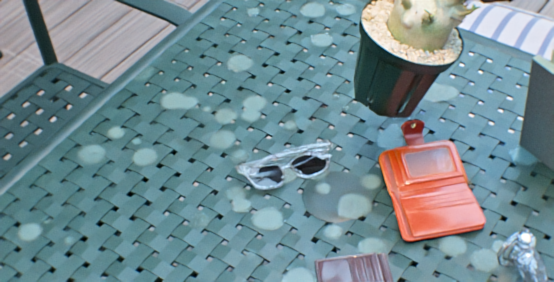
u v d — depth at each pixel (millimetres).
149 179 1485
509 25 2117
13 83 2807
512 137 1510
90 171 1503
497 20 2132
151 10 1901
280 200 1443
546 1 2972
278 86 1622
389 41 1342
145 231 1412
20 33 2976
